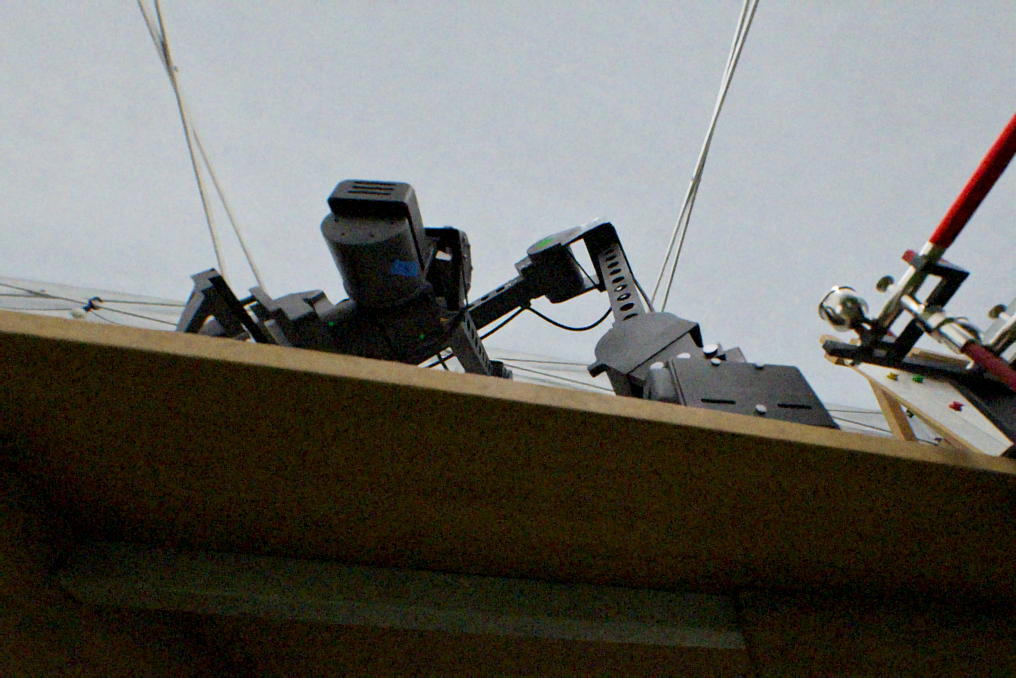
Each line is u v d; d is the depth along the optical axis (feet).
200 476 0.704
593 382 5.690
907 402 2.355
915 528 0.853
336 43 4.446
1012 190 5.030
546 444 0.668
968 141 4.905
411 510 0.779
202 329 0.918
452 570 0.930
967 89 4.646
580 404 0.633
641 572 0.951
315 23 4.353
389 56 4.562
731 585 1.002
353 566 0.896
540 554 0.891
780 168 5.531
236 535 0.825
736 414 0.699
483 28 4.621
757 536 0.860
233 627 1.125
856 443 0.709
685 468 0.713
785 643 0.922
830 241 5.917
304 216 5.136
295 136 4.748
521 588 0.937
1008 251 5.411
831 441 0.698
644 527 0.830
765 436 0.671
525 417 0.629
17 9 4.091
